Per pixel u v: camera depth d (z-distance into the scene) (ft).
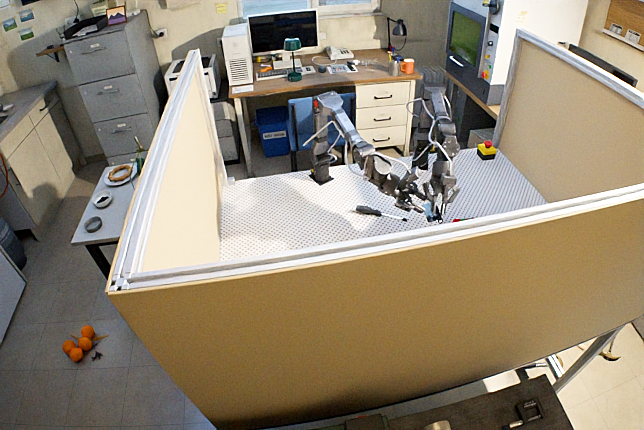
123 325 6.391
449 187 3.921
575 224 1.777
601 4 5.734
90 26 7.597
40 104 8.416
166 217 2.544
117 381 5.509
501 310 2.203
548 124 4.531
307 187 5.284
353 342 2.067
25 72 8.708
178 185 2.994
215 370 2.030
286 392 2.383
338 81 8.370
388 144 9.806
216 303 1.623
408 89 8.855
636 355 5.179
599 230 1.877
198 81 4.343
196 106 4.194
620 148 3.378
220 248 4.444
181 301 1.576
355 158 4.067
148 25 8.644
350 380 2.425
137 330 1.669
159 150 2.427
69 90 9.373
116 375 5.595
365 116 9.163
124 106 8.045
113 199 5.552
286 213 4.882
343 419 5.051
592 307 2.615
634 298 2.806
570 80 3.955
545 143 4.663
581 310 2.585
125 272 1.576
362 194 5.109
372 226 4.620
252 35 8.816
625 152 3.316
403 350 2.266
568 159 4.254
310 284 1.647
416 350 2.307
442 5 9.672
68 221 8.775
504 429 2.393
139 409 5.151
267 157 10.503
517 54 4.830
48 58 8.654
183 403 5.268
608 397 4.731
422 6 9.633
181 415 5.112
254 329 1.807
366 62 9.009
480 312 2.152
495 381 5.286
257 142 11.198
